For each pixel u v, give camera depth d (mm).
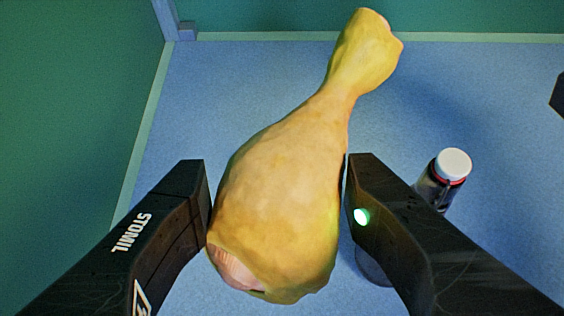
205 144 572
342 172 140
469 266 93
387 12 654
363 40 144
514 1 618
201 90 631
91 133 459
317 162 126
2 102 316
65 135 406
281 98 612
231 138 575
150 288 108
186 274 468
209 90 630
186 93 629
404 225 106
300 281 127
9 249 327
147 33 620
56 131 391
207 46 688
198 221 128
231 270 134
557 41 658
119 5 520
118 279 94
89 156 455
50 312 87
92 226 465
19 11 332
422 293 97
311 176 123
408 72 629
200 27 707
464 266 93
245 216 124
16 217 335
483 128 562
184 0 657
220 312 442
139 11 586
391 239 113
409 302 109
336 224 131
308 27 693
